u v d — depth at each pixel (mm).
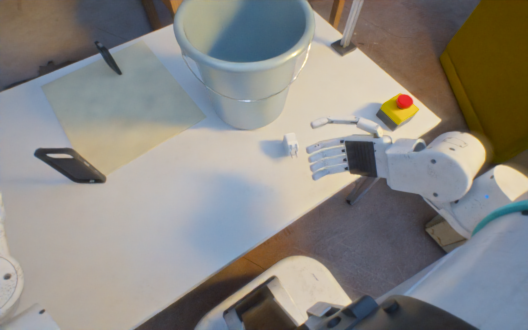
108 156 721
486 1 1491
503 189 369
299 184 692
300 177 701
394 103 741
